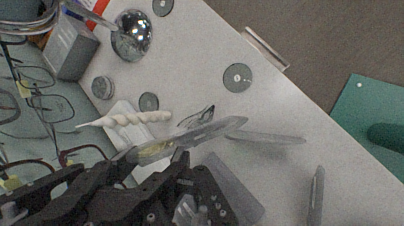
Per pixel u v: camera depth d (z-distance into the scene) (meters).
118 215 0.068
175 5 0.380
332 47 0.894
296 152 0.305
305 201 0.304
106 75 0.474
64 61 0.441
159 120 0.360
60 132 0.364
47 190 0.101
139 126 0.406
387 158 0.826
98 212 0.080
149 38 0.403
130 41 0.401
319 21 0.909
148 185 0.092
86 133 0.421
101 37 0.473
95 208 0.083
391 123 0.814
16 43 0.293
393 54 0.807
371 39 0.834
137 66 0.430
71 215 0.071
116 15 0.447
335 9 0.880
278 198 0.320
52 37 0.453
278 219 0.323
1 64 0.392
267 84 0.317
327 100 0.915
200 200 0.097
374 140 0.799
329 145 0.285
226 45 0.342
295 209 0.310
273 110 0.315
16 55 0.439
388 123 0.788
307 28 0.932
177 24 0.381
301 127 0.299
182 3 0.373
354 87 0.859
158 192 0.091
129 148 0.159
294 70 0.967
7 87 0.365
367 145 0.852
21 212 0.088
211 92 0.359
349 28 0.863
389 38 0.809
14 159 0.288
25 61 0.446
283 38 0.979
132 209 0.071
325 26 0.901
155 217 0.077
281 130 0.312
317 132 0.291
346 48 0.872
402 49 0.794
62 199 0.077
